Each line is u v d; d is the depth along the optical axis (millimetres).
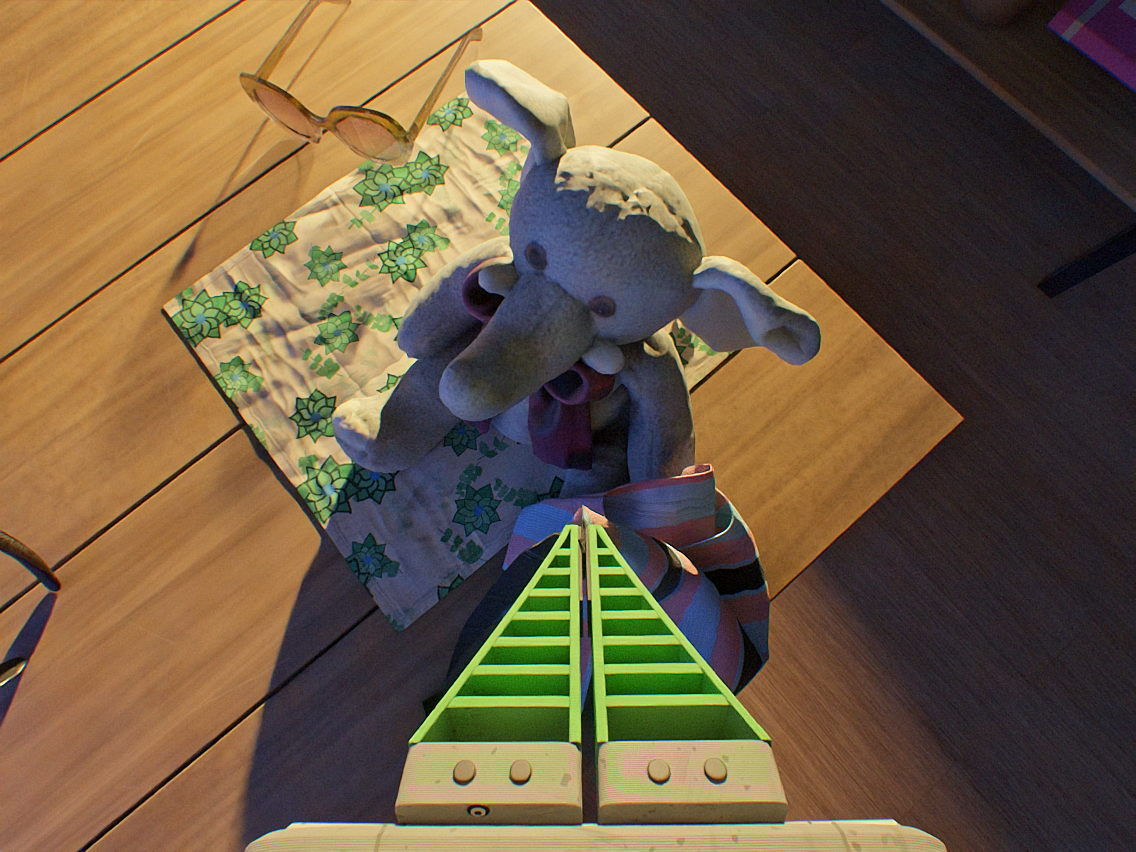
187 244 453
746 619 369
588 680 346
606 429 368
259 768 366
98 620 390
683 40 1400
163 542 401
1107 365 1188
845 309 426
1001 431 1163
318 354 428
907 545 1117
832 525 391
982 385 1185
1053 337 1204
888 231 1270
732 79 1370
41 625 390
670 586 301
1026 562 1104
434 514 399
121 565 398
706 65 1381
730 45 1393
